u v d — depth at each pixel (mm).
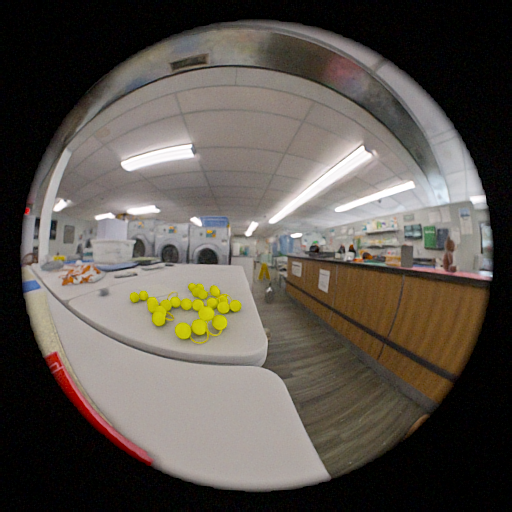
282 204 3601
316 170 1761
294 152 1412
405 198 1602
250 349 179
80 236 1601
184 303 287
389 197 1881
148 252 2039
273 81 417
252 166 1828
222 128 1000
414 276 473
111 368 58
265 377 121
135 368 83
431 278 330
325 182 1962
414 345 322
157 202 2972
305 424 315
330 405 416
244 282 642
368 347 746
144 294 293
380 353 594
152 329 183
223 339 200
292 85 435
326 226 6105
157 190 2281
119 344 107
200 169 1815
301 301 2234
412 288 478
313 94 484
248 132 1092
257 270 6888
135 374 74
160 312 209
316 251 1977
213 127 966
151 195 2458
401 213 1821
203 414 59
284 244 4043
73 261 545
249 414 67
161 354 146
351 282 1140
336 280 1380
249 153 1498
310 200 3101
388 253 2078
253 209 4196
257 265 9275
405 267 571
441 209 707
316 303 1760
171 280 575
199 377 109
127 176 1403
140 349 140
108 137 446
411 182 1015
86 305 142
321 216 4457
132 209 3017
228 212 4545
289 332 1477
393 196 1768
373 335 728
